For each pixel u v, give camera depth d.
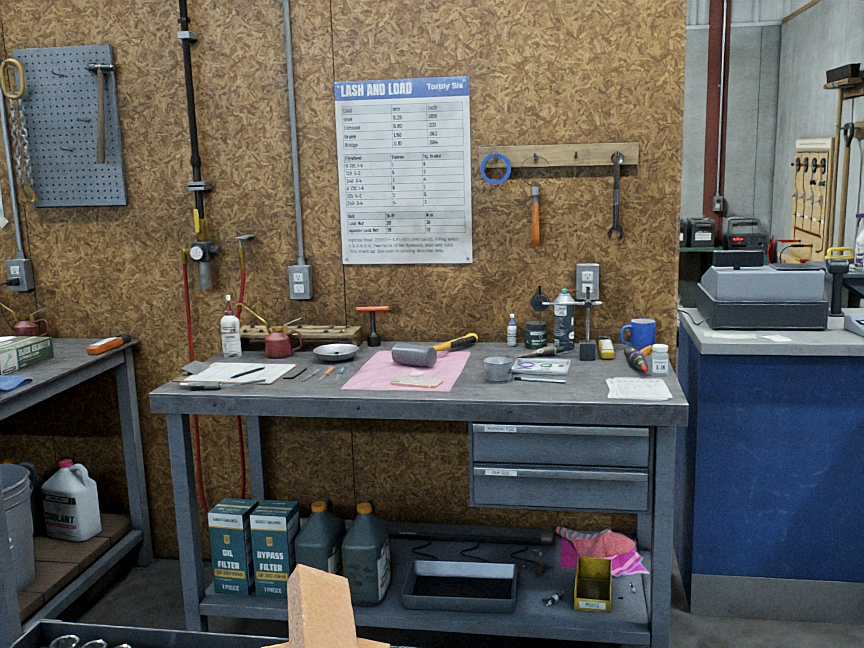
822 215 5.187
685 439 2.976
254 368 2.636
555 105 2.736
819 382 2.608
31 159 3.061
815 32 5.471
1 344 2.788
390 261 2.929
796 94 5.934
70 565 2.880
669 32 2.635
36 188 3.081
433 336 2.962
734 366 2.641
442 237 2.882
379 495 3.121
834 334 2.675
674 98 2.671
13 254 3.172
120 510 3.321
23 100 3.020
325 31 2.811
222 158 2.960
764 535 2.734
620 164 2.727
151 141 2.991
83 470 3.039
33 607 2.652
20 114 2.993
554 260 2.838
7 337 3.082
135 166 3.020
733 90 6.522
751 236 6.509
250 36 2.857
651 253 2.780
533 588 2.600
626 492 2.264
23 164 3.091
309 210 2.945
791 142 6.063
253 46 2.862
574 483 2.283
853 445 2.629
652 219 2.758
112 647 1.246
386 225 2.906
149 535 3.271
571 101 2.725
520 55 2.723
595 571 2.633
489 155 2.737
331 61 2.828
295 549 2.530
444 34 2.749
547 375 2.476
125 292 3.127
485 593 2.573
